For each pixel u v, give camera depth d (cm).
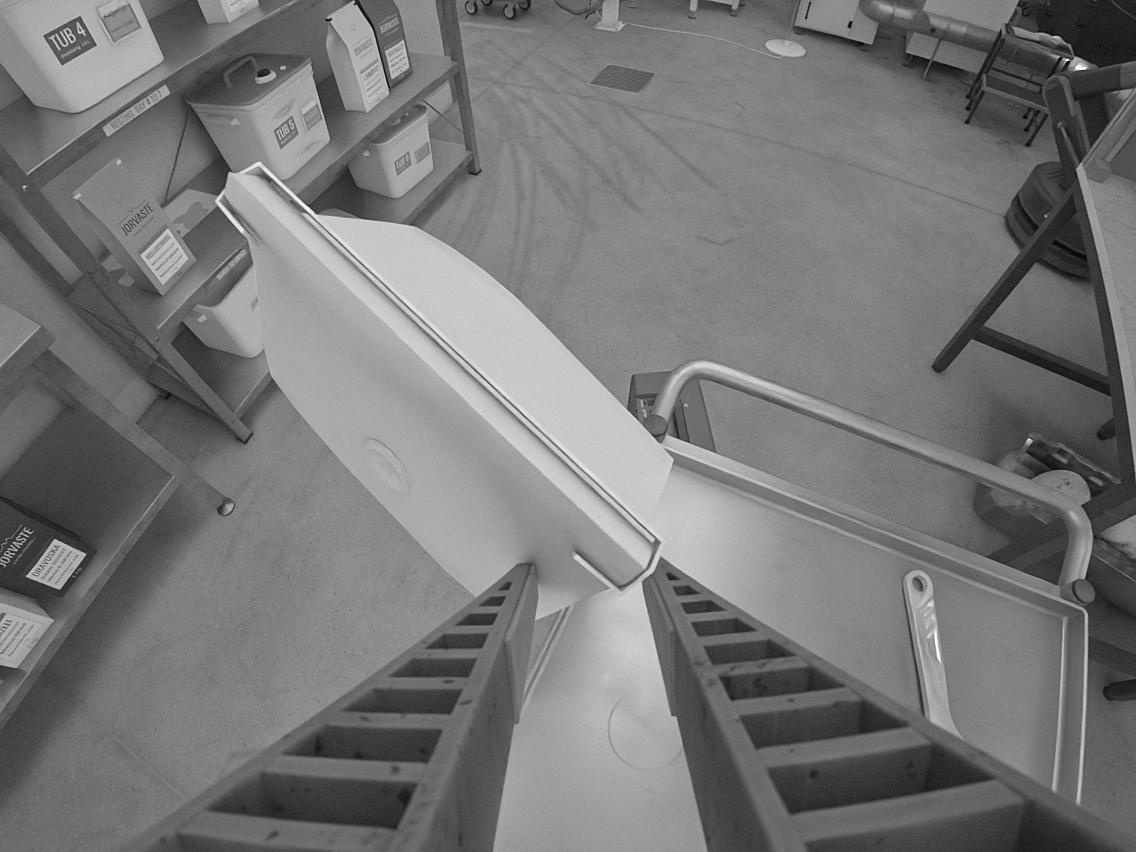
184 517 145.7
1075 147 167.1
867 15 266.8
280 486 150.3
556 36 303.7
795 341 172.0
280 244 12.0
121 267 130.2
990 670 42.0
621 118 246.9
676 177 219.9
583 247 197.4
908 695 41.6
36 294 121.4
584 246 197.7
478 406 11.5
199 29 109.6
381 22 155.9
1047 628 43.4
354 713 6.6
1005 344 143.2
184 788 108.6
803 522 50.6
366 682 7.6
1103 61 259.1
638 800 38.9
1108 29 245.8
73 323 133.6
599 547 11.2
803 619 45.8
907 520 138.5
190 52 101.6
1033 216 185.0
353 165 193.5
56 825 102.5
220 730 115.9
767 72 275.1
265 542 141.4
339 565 137.8
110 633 127.8
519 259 195.1
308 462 154.2
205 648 126.2
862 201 211.5
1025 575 45.1
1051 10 301.4
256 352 159.3
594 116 248.4
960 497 141.1
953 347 153.8
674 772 39.9
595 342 173.6
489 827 6.8
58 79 83.9
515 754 41.1
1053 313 177.5
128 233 108.3
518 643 10.2
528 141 237.6
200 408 151.3
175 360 124.7
